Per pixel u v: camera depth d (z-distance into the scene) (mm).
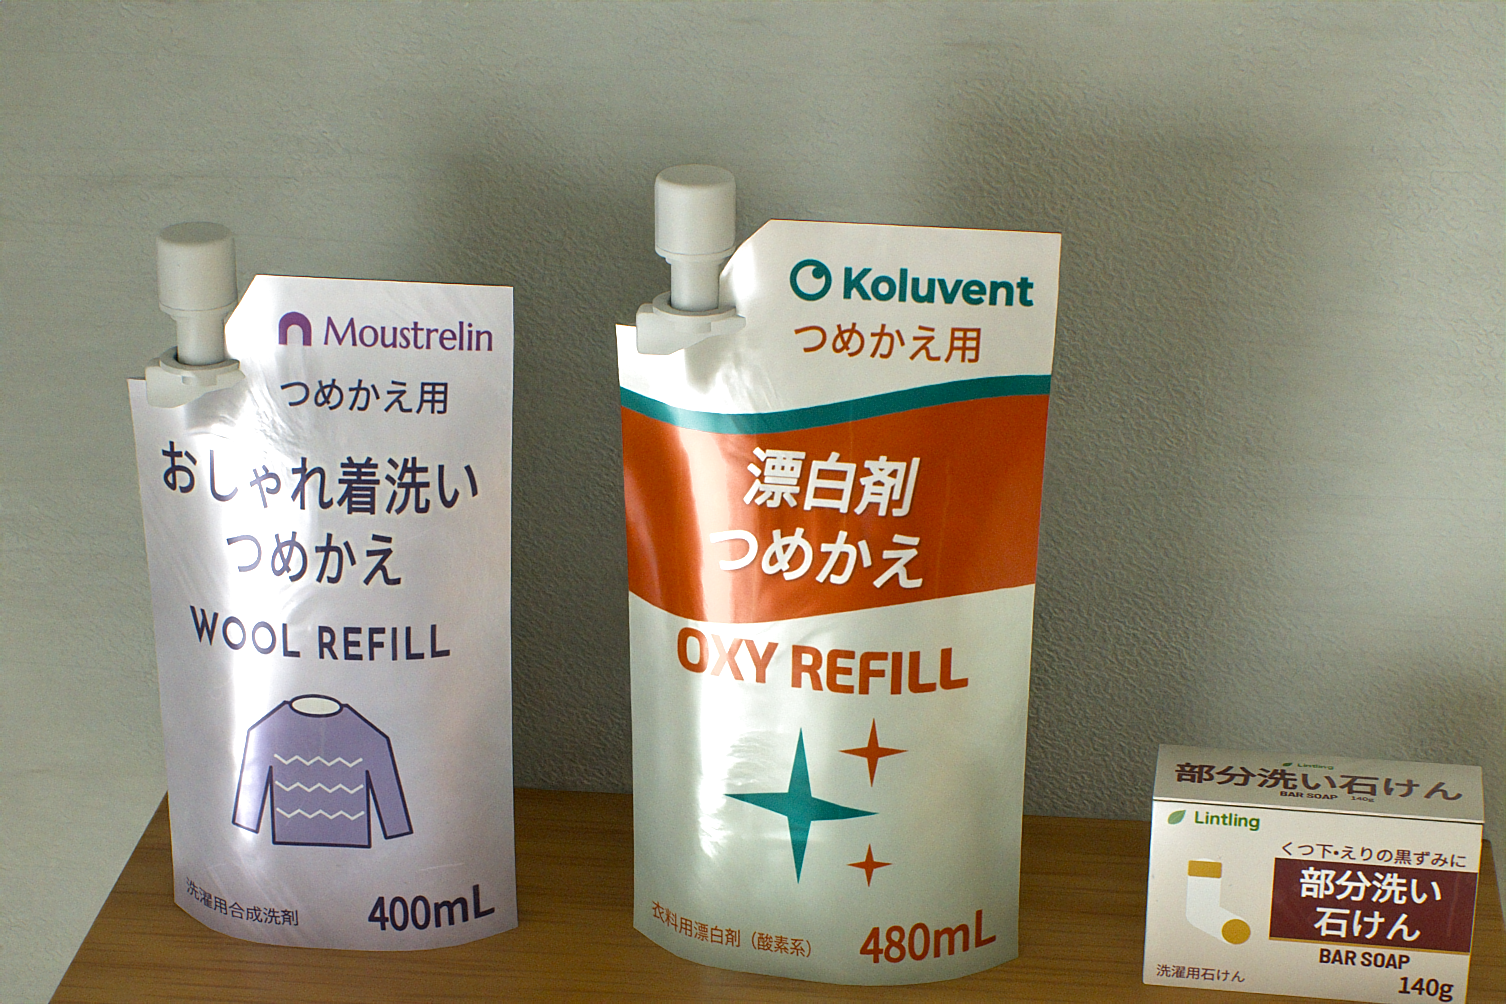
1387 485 1144
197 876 1133
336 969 1116
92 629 1223
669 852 1108
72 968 1117
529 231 1144
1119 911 1146
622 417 1067
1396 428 1135
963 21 1098
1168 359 1135
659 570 1076
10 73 1143
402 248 1151
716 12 1106
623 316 1152
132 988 1106
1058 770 1200
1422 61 1086
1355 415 1135
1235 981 1099
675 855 1105
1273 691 1179
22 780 1252
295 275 1160
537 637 1204
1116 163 1111
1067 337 1136
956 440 1041
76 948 1278
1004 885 1105
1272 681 1177
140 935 1136
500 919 1134
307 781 1102
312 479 1070
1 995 1290
